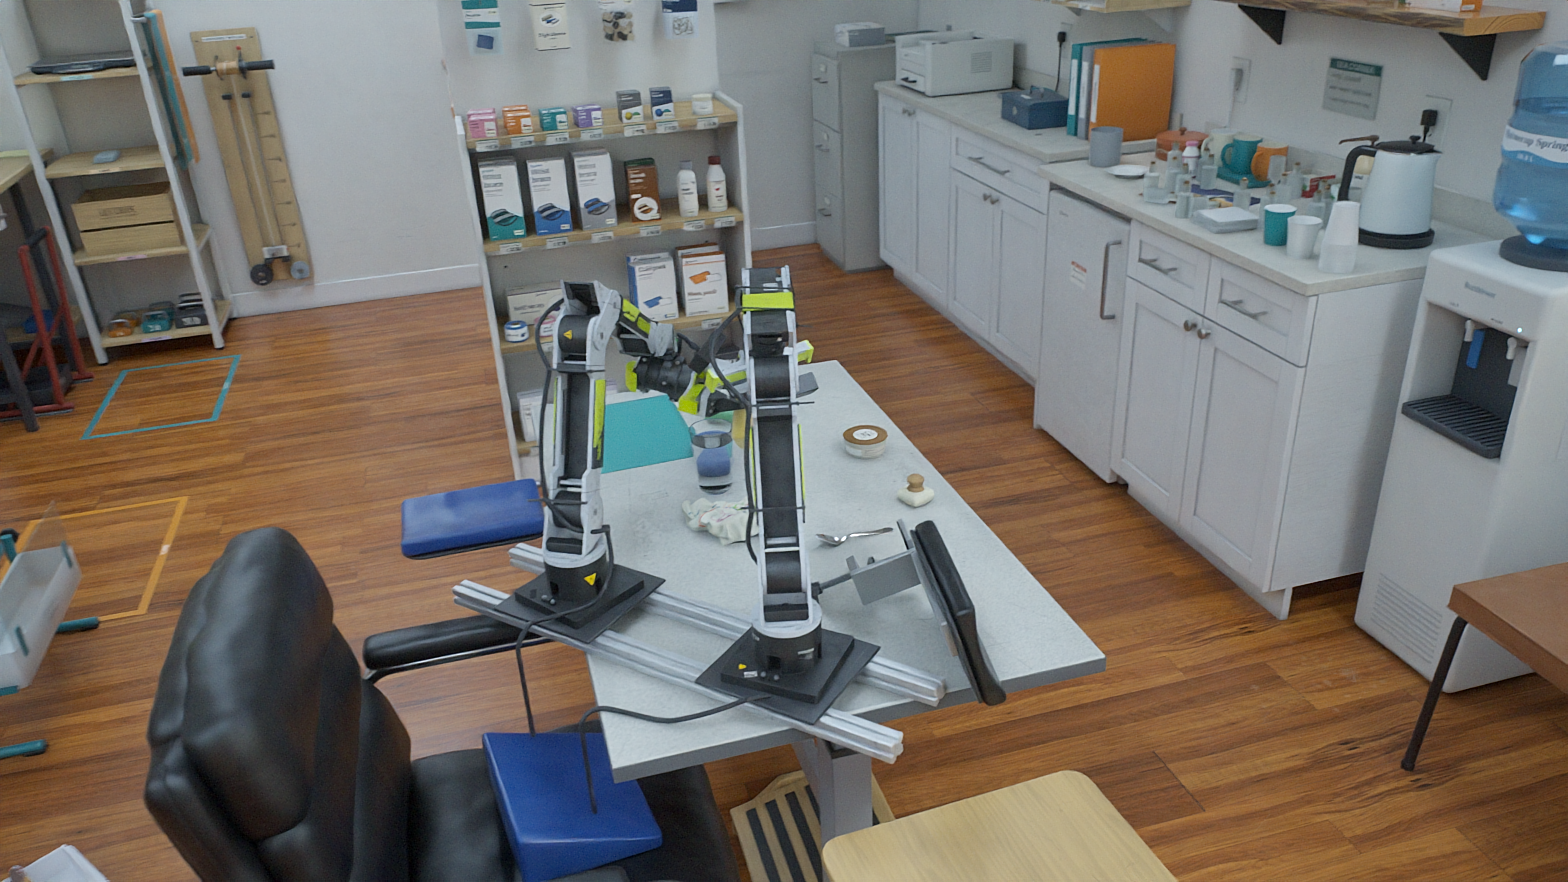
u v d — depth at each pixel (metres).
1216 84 3.628
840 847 1.451
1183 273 2.978
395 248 5.552
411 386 4.606
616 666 1.671
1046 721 2.632
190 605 1.483
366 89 5.229
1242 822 2.330
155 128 4.662
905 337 4.823
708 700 1.592
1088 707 2.668
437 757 1.859
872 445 2.208
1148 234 3.091
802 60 5.709
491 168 3.333
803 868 2.148
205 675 1.318
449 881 1.618
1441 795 2.370
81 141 5.008
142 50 4.833
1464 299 2.390
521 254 3.730
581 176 3.409
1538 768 2.425
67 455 4.179
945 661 1.644
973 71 4.734
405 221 5.513
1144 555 3.235
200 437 4.264
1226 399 2.890
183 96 4.879
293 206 5.318
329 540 3.533
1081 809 1.489
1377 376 2.675
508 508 2.031
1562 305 2.217
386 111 5.290
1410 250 2.676
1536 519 2.451
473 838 1.689
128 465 4.079
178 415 4.458
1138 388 3.277
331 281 5.535
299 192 5.332
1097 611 3.006
